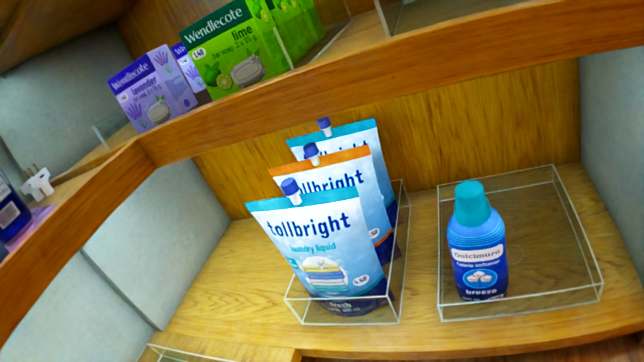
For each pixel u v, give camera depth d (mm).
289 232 493
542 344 385
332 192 445
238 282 762
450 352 443
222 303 720
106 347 594
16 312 195
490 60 212
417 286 561
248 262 812
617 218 449
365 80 247
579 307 390
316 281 524
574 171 602
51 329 495
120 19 699
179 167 864
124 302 665
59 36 519
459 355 443
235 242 910
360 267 491
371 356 502
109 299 633
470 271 438
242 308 684
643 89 299
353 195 437
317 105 269
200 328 676
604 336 348
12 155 469
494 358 478
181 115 329
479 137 658
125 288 649
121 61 727
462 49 213
